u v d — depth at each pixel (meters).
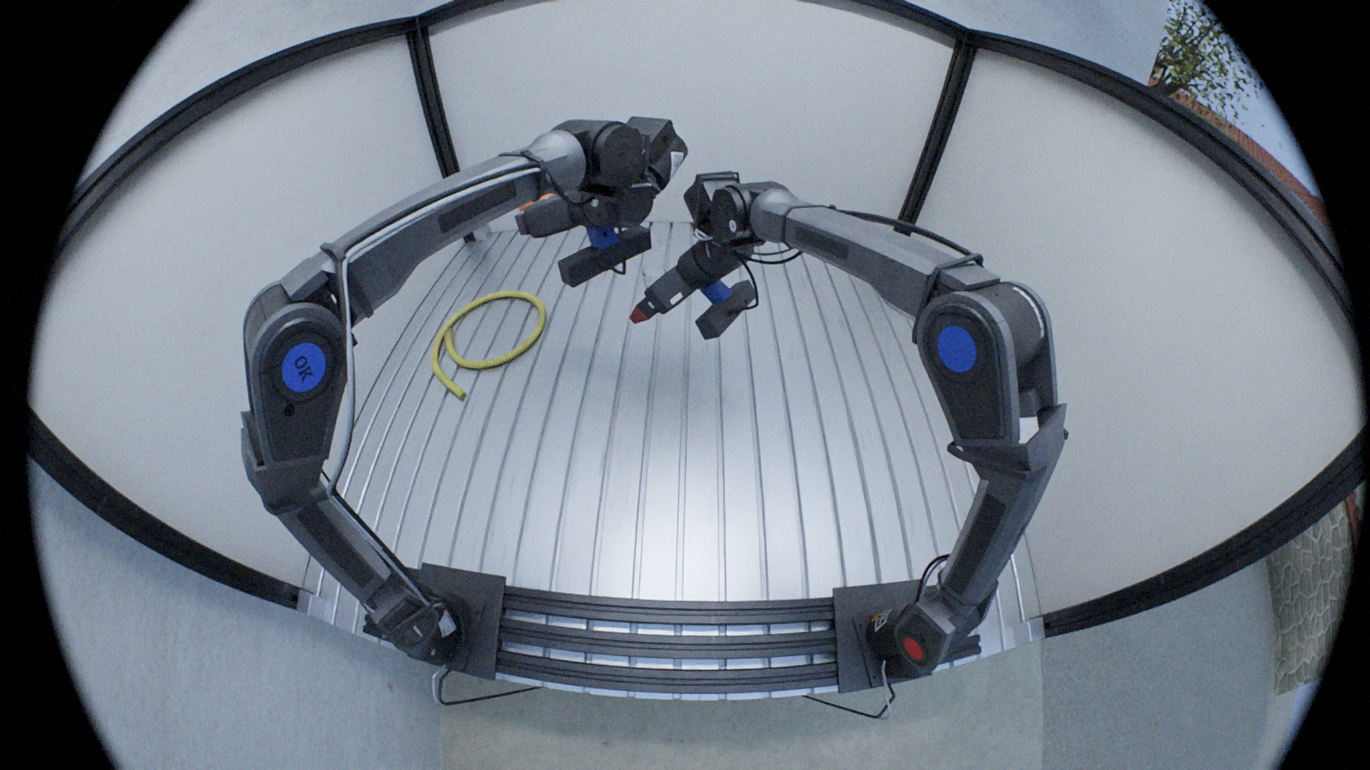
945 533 0.518
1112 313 0.316
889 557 0.499
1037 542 0.480
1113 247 0.284
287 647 0.369
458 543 0.482
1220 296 0.118
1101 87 0.157
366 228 0.143
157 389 0.129
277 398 0.111
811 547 0.507
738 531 0.517
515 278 0.801
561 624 0.438
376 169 0.480
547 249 0.867
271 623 0.347
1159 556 0.227
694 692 0.379
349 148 0.382
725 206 0.341
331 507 0.181
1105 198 0.268
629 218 0.337
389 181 0.533
